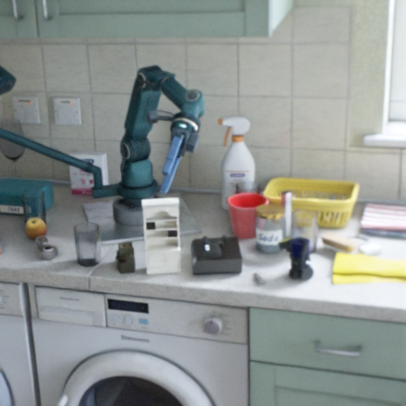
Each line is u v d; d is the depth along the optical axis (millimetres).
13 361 2552
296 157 2573
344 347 2091
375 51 2379
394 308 1999
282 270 2209
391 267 2142
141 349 2371
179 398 2334
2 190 2672
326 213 2433
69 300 2385
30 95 2811
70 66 2719
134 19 2258
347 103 2456
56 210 2693
